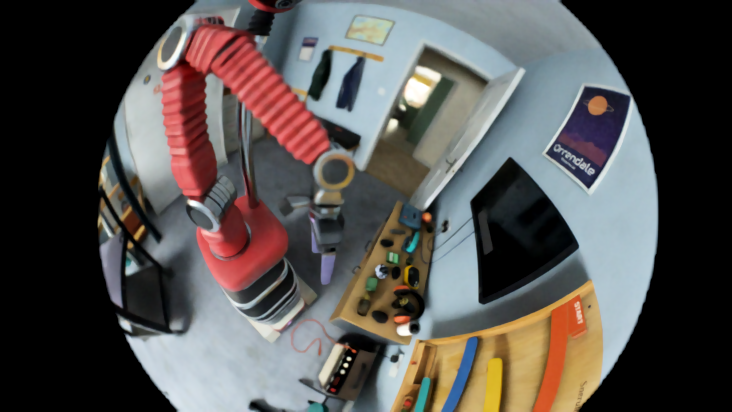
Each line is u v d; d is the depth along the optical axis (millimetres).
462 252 817
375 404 469
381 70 1480
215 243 304
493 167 902
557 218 266
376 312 705
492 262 464
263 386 486
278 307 588
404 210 1239
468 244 802
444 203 1522
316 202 278
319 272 1277
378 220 1935
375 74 1532
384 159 3028
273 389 505
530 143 571
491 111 811
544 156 438
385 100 1719
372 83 1619
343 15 1003
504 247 443
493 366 219
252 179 442
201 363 309
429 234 1255
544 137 462
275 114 166
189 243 802
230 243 344
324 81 1721
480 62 1031
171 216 768
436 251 1137
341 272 1357
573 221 248
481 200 742
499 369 197
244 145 339
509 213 492
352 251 1538
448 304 663
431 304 791
